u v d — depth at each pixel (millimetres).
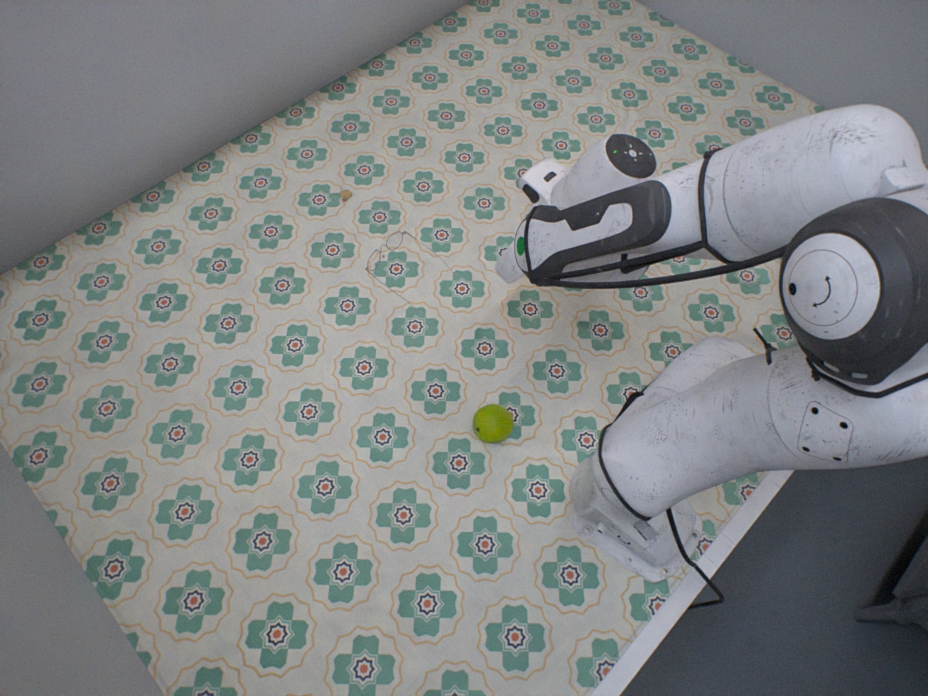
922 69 1236
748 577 1629
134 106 1133
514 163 1327
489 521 959
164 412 1037
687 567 932
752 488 992
